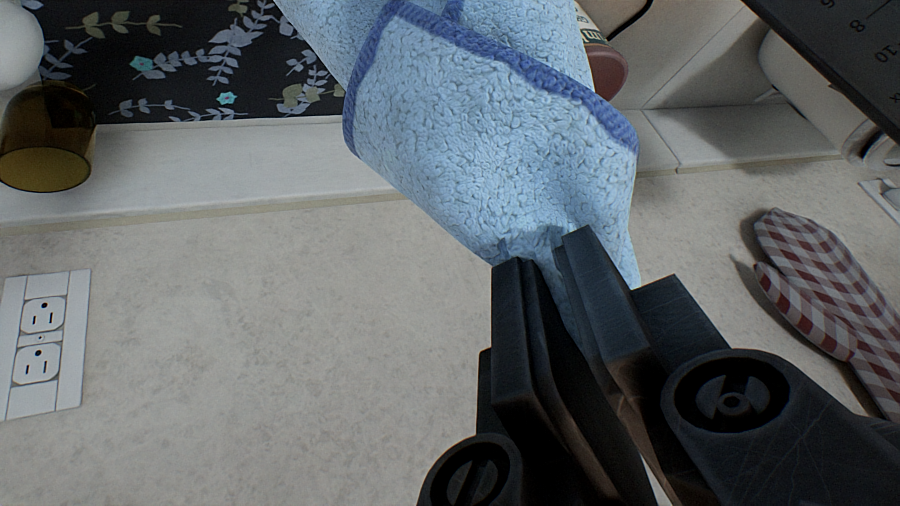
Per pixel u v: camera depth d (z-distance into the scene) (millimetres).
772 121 854
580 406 65
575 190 93
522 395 59
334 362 488
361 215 598
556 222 97
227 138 607
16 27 390
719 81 794
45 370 431
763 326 613
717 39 705
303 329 502
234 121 617
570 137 90
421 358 507
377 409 470
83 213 515
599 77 470
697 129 800
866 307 617
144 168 559
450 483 57
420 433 464
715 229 697
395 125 103
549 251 92
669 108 826
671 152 752
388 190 612
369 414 466
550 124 91
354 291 537
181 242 533
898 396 553
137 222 536
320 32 150
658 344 67
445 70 97
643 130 772
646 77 740
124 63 507
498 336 73
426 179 98
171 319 483
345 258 559
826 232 691
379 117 106
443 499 58
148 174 555
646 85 757
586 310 67
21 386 422
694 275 640
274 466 426
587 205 93
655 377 55
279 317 505
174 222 546
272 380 467
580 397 68
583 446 59
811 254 657
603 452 63
